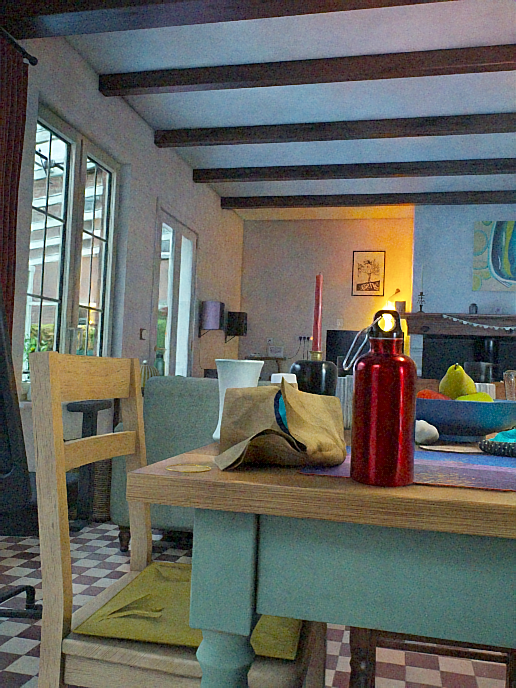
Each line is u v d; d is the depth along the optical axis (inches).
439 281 258.26
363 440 24.80
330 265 296.68
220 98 171.43
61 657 37.03
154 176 197.46
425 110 173.48
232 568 25.78
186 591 42.55
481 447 36.78
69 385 42.34
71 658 37.24
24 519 62.41
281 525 25.89
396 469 24.46
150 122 190.32
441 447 38.53
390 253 290.60
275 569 25.85
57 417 38.42
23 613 71.11
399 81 157.24
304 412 29.29
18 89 114.99
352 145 201.95
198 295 243.40
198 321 244.41
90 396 45.67
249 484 24.20
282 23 133.54
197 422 111.29
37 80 134.14
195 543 26.20
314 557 25.51
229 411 28.60
